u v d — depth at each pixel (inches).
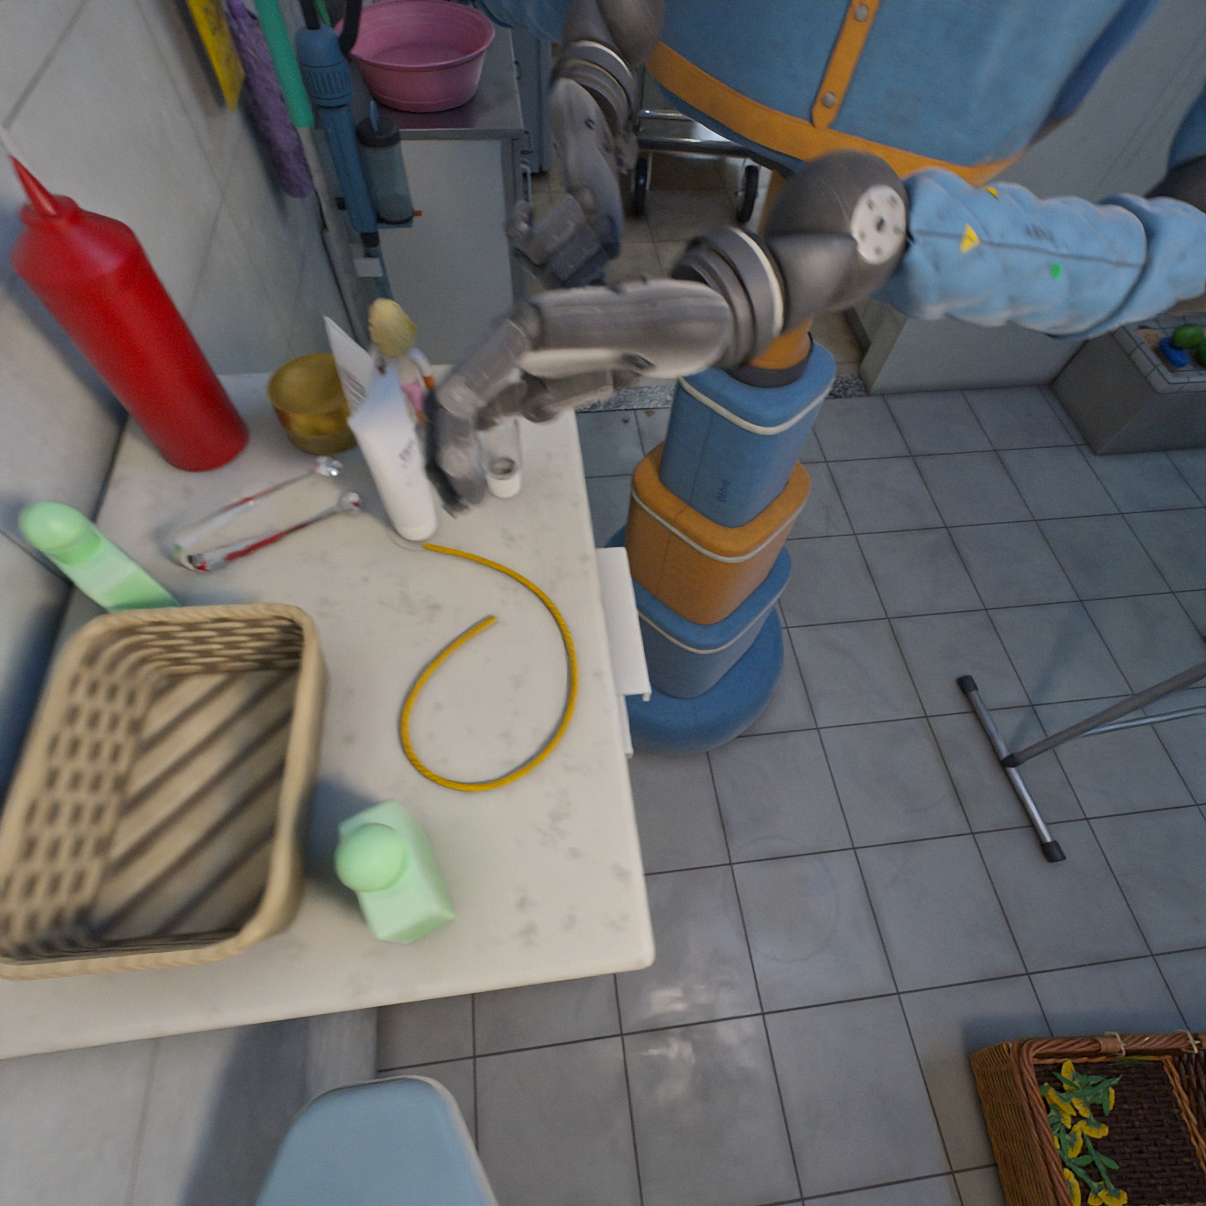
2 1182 16.78
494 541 22.05
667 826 58.78
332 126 48.22
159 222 29.27
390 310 19.70
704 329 11.43
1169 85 58.82
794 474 43.29
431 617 20.49
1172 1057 50.54
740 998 52.32
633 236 104.44
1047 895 57.19
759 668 59.10
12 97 20.94
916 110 19.12
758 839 58.55
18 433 19.55
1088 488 81.37
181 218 31.32
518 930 16.20
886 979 53.42
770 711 64.74
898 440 84.17
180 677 18.88
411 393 22.32
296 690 18.89
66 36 23.92
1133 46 55.76
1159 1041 44.09
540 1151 47.04
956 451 83.62
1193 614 72.60
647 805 59.64
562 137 17.66
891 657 68.32
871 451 83.00
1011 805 61.03
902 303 14.18
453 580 21.21
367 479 23.16
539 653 20.02
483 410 13.41
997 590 73.12
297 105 31.48
